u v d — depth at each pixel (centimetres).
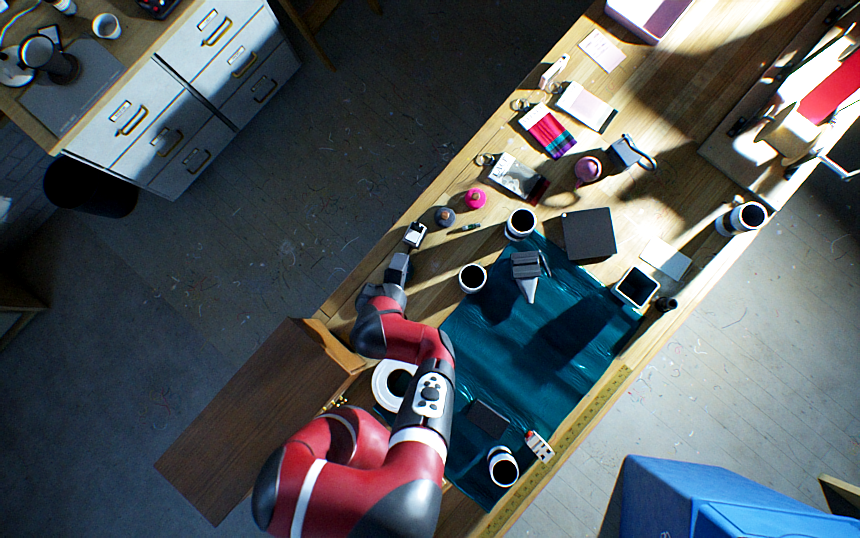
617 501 217.1
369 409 135.5
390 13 246.7
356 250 234.1
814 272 224.4
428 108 240.4
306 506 58.2
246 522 222.5
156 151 197.6
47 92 160.2
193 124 203.8
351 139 240.3
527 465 132.1
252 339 231.5
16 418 231.9
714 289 225.4
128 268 237.7
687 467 203.5
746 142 137.5
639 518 193.7
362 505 58.5
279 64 220.8
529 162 141.3
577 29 145.1
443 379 83.1
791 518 146.0
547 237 138.7
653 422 220.1
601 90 142.8
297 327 110.8
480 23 244.2
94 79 160.1
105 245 239.4
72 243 240.2
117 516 225.1
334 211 236.7
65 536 225.0
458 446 133.4
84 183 232.5
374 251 140.3
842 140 230.5
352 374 118.4
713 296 225.1
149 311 234.9
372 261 140.0
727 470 208.1
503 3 244.8
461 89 240.8
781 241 226.6
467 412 131.8
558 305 136.4
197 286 235.3
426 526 59.4
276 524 58.0
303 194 238.2
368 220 235.5
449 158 237.2
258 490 59.7
